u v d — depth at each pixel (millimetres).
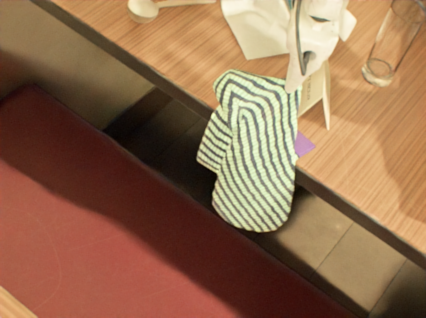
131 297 1022
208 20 978
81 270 1033
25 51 1213
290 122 836
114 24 942
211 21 978
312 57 762
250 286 1066
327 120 885
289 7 1000
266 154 856
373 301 1644
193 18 975
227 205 925
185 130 1843
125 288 1029
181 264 1068
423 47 1028
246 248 1104
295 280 1087
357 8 1052
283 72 944
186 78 907
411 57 1009
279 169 860
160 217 1109
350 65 976
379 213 836
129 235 1081
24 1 1126
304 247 1699
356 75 966
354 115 921
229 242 1105
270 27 985
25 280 1007
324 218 1758
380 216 833
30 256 1031
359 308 1627
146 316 1009
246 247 1105
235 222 948
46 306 990
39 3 969
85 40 1357
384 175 871
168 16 969
